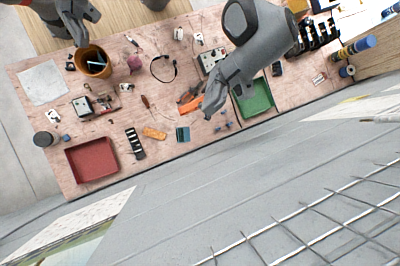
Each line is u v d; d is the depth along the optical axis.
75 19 0.638
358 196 0.187
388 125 0.328
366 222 0.154
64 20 0.646
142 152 0.865
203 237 0.218
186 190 0.401
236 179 0.353
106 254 0.265
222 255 0.179
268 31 0.341
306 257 0.144
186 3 1.060
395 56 0.856
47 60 0.802
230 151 0.607
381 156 0.242
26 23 0.926
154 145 0.880
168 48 0.888
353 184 0.208
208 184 0.392
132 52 0.860
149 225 0.303
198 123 0.915
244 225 0.211
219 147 0.754
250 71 0.410
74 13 0.599
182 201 0.349
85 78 0.827
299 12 0.842
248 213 0.230
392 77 0.814
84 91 0.827
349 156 0.274
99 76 0.738
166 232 0.261
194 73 0.910
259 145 0.540
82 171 0.824
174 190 0.433
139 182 0.680
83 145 0.824
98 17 0.637
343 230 0.155
